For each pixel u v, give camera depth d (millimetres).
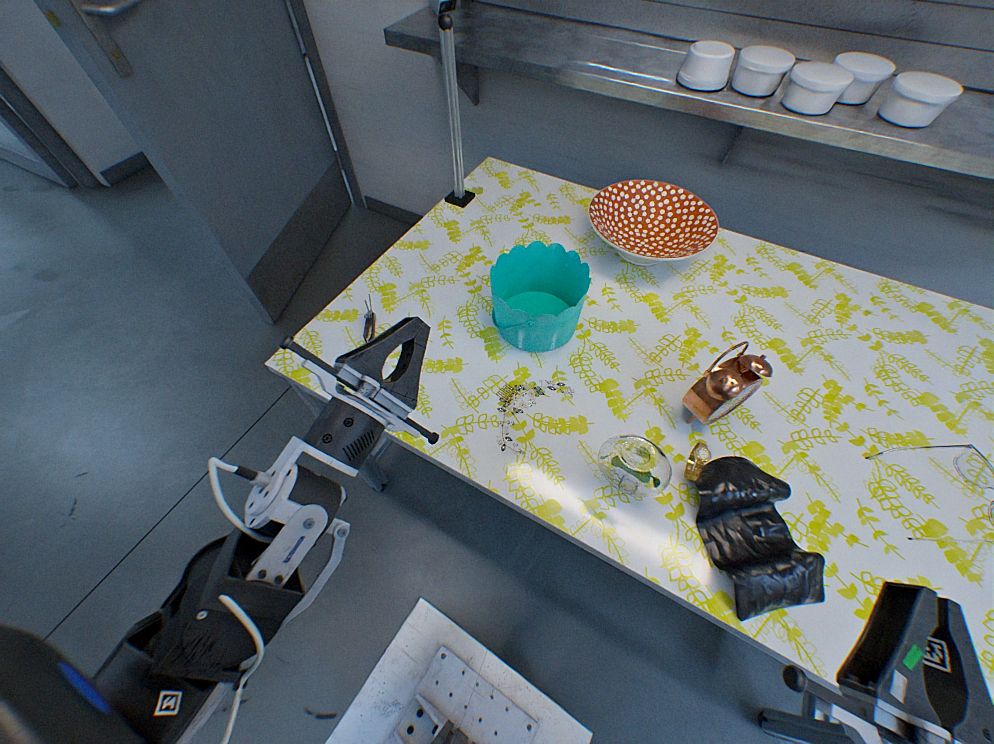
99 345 1723
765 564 558
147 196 2315
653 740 1039
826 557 601
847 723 243
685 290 908
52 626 1167
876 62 936
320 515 332
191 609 290
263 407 1564
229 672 308
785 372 785
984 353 815
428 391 754
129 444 1475
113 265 1997
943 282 1263
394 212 2184
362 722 693
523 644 1148
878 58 950
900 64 1034
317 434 351
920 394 760
